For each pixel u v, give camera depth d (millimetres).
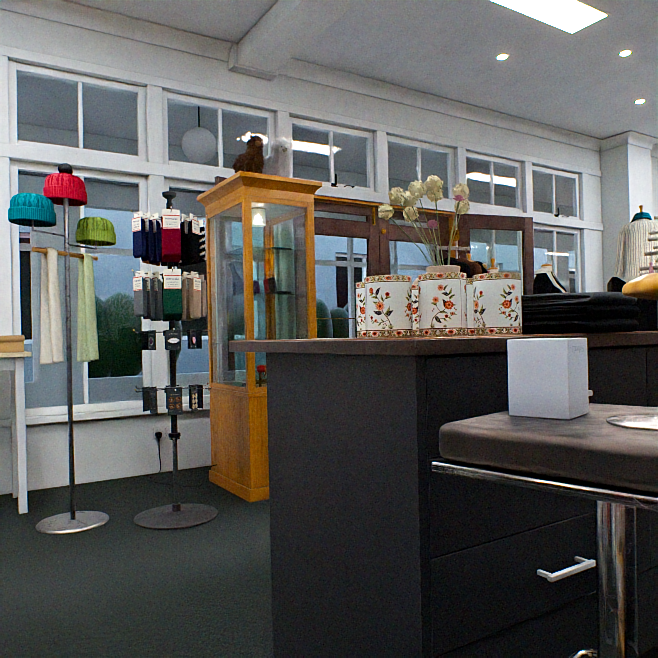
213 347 3789
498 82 5096
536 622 1264
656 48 4523
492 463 785
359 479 1252
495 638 1197
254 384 3315
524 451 749
